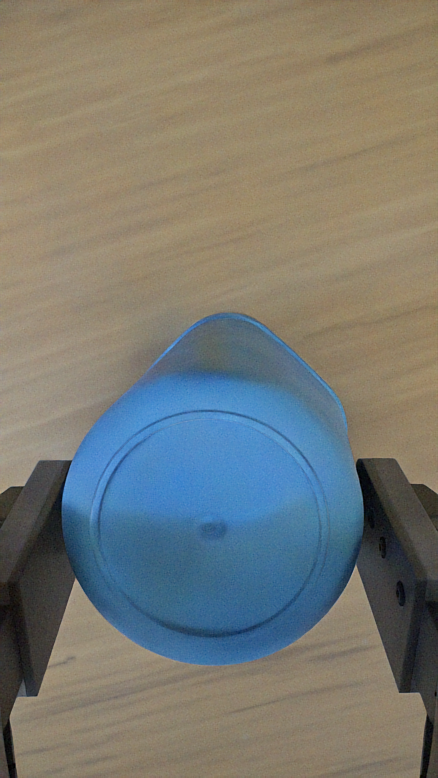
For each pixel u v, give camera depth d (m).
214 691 0.202
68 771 0.207
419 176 0.182
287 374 0.115
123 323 0.191
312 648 0.198
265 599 0.094
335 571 0.094
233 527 0.093
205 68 0.181
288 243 0.185
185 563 0.094
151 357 0.191
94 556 0.095
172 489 0.093
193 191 0.185
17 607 0.084
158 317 0.190
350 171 0.182
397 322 0.186
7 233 0.189
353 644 0.198
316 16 0.178
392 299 0.186
